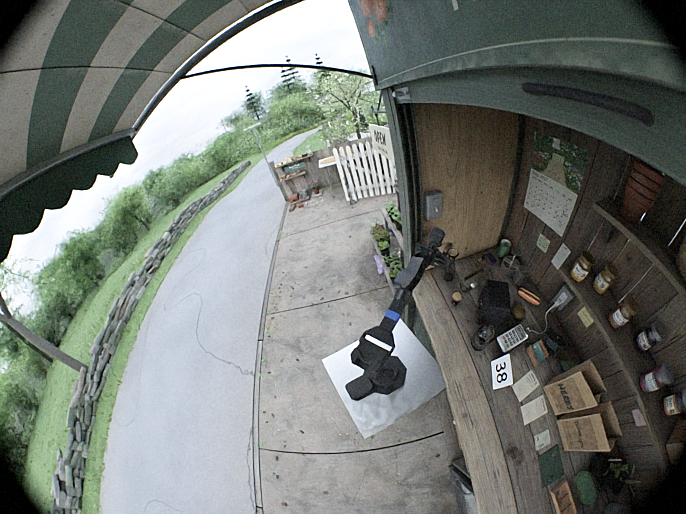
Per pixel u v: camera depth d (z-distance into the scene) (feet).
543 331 1.685
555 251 1.701
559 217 1.507
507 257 2.734
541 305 1.971
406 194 2.250
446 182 2.227
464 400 1.616
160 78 0.807
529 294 2.126
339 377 2.751
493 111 1.513
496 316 1.996
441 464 2.217
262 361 5.586
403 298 1.791
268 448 3.302
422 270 1.905
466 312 2.503
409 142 1.780
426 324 2.602
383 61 1.083
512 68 0.279
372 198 11.524
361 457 2.902
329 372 2.853
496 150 1.887
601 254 0.854
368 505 1.796
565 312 1.509
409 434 3.097
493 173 2.133
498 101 0.472
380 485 2.197
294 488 2.326
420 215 2.452
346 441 3.316
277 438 3.550
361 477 2.462
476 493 0.620
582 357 1.014
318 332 6.042
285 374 5.126
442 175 2.159
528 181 1.950
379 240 6.663
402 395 2.278
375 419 2.100
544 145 1.359
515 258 2.643
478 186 2.278
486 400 1.485
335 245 9.096
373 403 2.301
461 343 2.197
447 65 0.538
